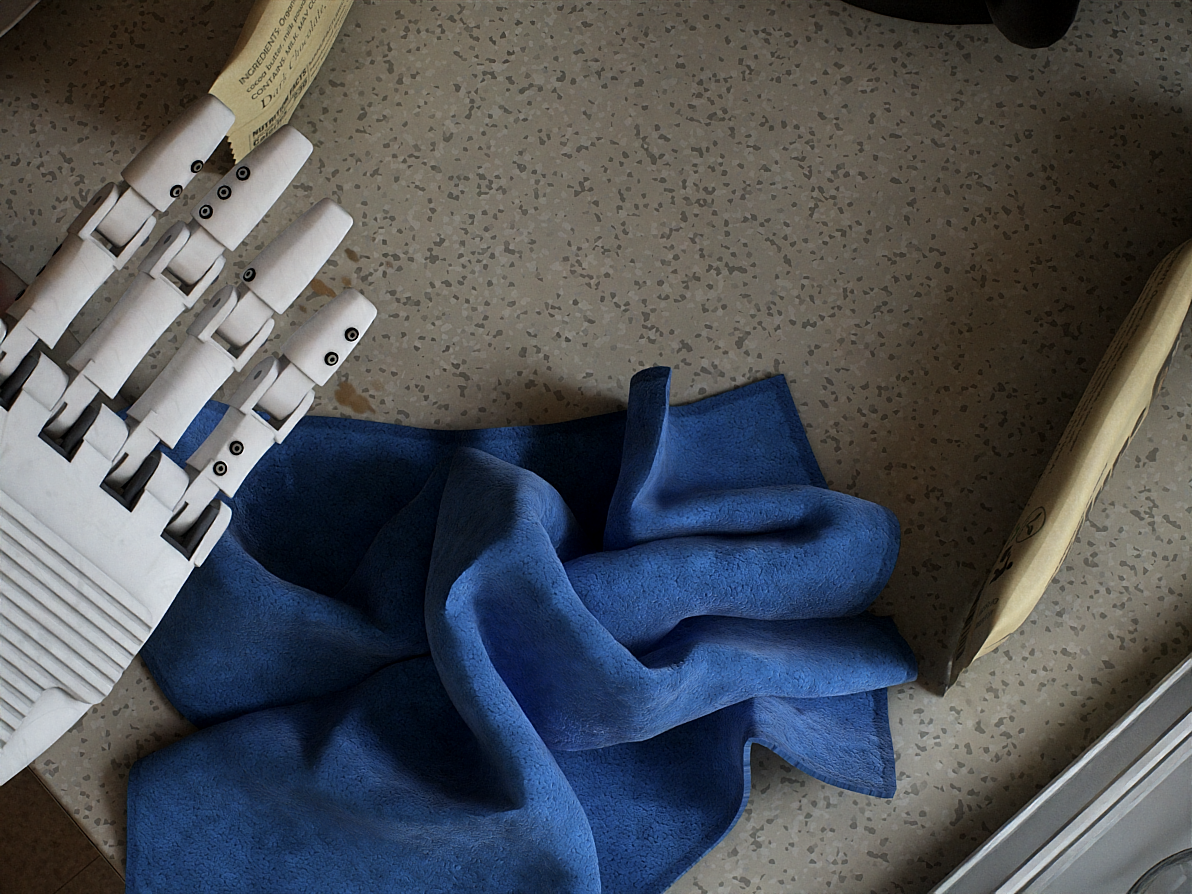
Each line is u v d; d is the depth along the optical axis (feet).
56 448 2.510
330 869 3.090
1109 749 3.124
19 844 6.160
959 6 3.349
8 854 6.154
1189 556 3.205
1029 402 3.259
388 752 3.079
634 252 3.314
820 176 3.341
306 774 3.044
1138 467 3.236
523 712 3.006
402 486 3.225
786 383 3.259
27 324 2.501
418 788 3.038
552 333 3.286
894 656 3.111
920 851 3.109
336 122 3.364
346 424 3.244
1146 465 3.236
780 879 3.101
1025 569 3.002
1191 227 3.321
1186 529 3.214
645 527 3.094
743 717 3.057
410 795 3.018
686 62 3.384
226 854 3.102
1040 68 3.381
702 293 3.299
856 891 3.097
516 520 2.994
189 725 3.154
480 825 2.990
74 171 3.348
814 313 3.291
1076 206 3.329
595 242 3.318
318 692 3.152
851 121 3.361
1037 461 3.238
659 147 3.352
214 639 3.114
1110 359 3.102
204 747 3.095
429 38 3.395
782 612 3.103
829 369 3.271
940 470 3.236
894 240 3.317
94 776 3.137
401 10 3.406
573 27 3.398
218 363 2.569
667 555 3.063
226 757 3.084
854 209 3.329
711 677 3.030
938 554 3.207
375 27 3.400
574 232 3.322
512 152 3.351
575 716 3.050
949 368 3.271
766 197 3.333
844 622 3.146
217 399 3.264
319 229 2.567
